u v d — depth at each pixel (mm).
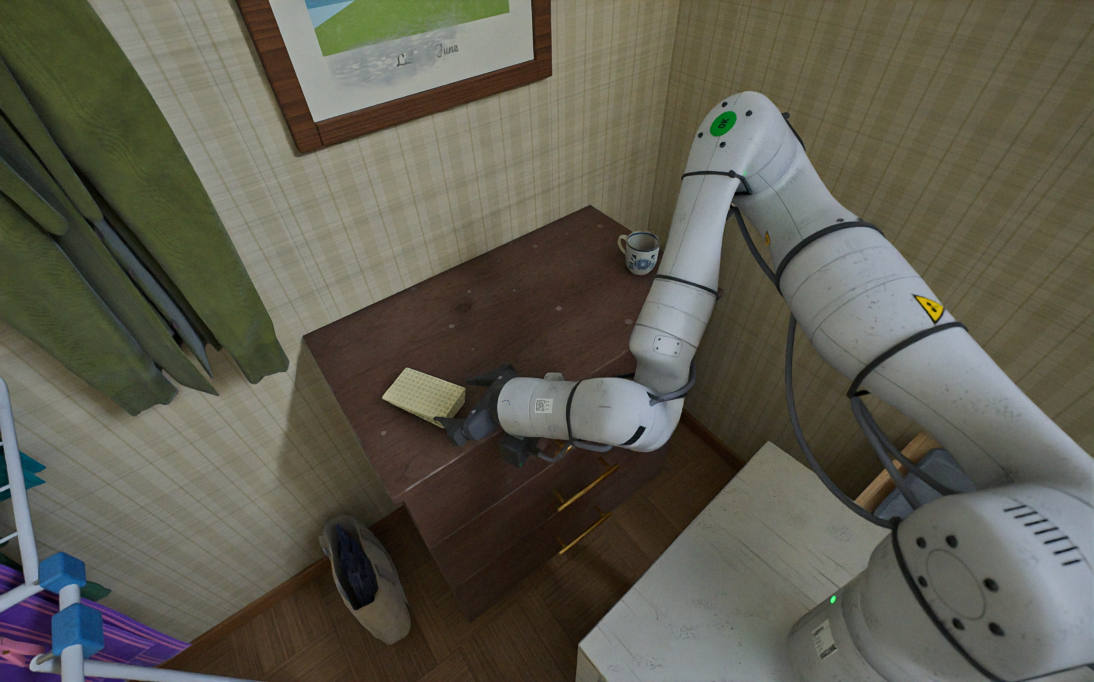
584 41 905
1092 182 630
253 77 638
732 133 487
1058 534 256
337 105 707
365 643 1250
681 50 1030
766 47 886
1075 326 709
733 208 573
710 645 508
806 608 528
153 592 1051
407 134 806
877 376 367
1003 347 795
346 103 712
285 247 792
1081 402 744
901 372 353
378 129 751
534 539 1140
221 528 1062
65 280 515
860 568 553
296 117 675
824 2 781
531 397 583
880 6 725
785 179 513
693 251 493
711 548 575
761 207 526
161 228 538
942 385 338
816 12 796
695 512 1448
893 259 377
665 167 1216
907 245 844
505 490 897
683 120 1107
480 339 876
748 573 554
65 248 522
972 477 346
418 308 940
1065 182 650
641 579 555
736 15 903
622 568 1349
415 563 1382
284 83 644
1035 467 303
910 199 808
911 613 321
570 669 1193
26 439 726
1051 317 727
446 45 750
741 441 1465
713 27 950
